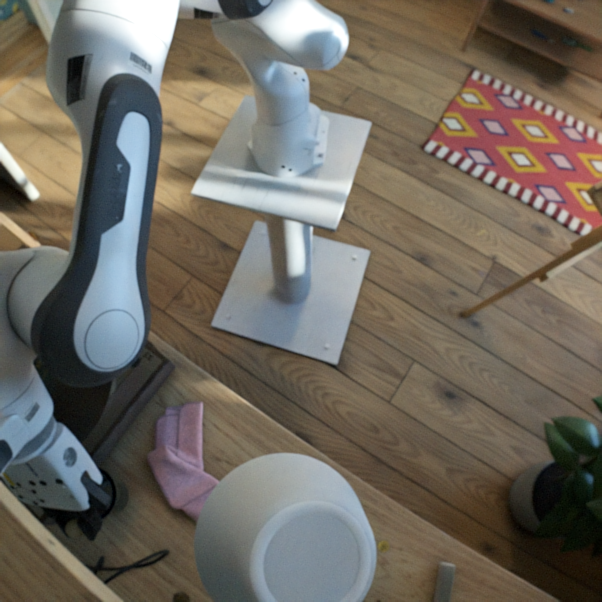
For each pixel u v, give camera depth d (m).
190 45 2.345
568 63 2.042
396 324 1.653
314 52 0.713
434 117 2.094
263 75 0.813
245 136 1.087
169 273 1.745
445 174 1.945
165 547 0.695
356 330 1.645
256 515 0.392
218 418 0.788
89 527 0.492
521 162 1.974
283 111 0.872
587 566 1.282
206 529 0.439
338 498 0.413
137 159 0.352
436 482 1.420
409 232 1.818
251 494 0.426
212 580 0.417
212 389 0.810
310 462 0.495
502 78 2.233
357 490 0.736
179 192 1.909
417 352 1.608
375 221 1.840
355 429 1.497
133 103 0.344
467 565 0.680
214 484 0.727
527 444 1.464
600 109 2.164
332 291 1.696
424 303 1.687
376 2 2.521
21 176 1.776
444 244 1.794
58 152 2.027
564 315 1.663
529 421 1.497
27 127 2.111
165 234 1.820
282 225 1.222
